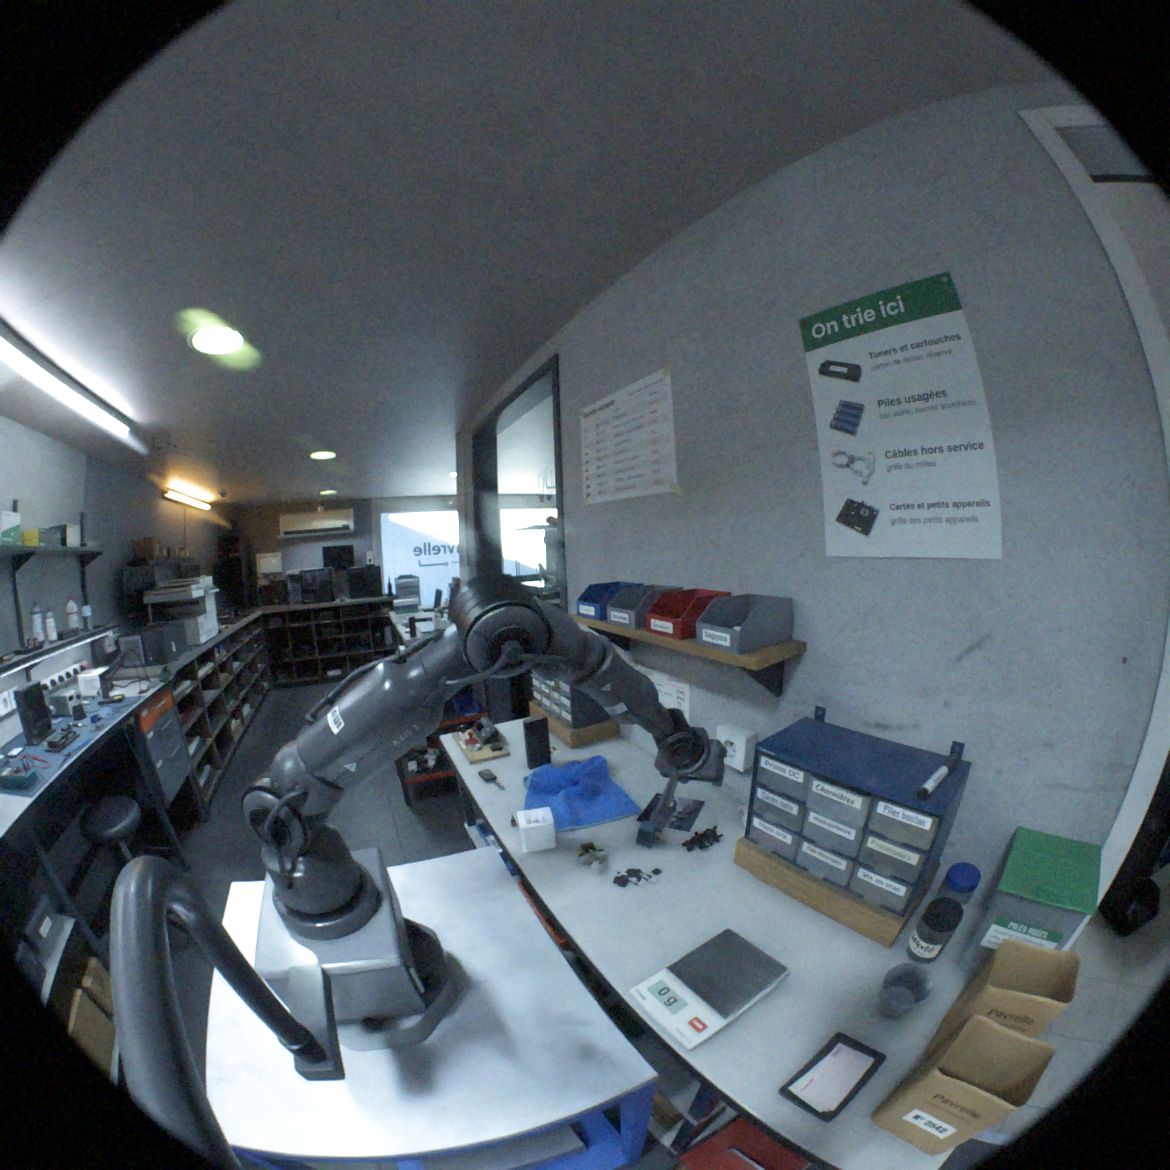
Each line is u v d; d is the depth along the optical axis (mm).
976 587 431
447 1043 285
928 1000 242
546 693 1333
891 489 531
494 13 179
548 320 1266
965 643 448
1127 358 164
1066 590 311
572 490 1358
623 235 819
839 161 421
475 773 1013
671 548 985
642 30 230
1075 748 282
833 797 484
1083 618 289
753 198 606
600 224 774
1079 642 293
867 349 515
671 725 505
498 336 1350
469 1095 213
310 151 363
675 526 966
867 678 592
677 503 952
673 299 866
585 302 1159
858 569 598
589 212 727
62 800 618
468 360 1527
